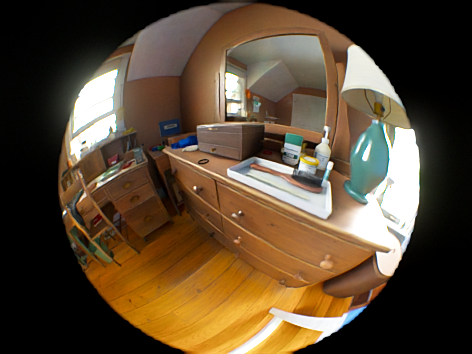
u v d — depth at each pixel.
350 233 0.118
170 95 0.915
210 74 0.635
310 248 0.217
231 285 0.541
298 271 0.291
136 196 0.597
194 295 0.432
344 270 0.152
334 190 0.238
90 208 0.233
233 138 0.356
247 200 0.299
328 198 0.194
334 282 0.298
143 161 0.597
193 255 0.736
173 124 1.075
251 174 0.295
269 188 0.223
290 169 0.308
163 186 1.280
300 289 0.442
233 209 0.368
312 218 0.170
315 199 0.207
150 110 0.819
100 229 0.288
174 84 0.864
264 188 0.232
